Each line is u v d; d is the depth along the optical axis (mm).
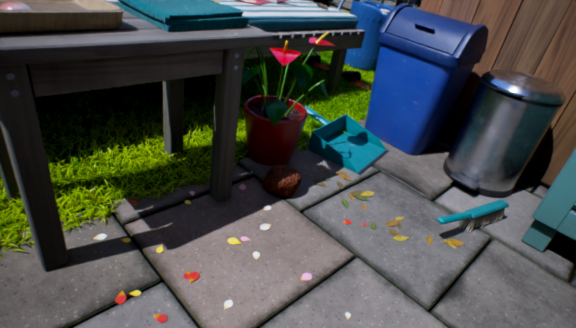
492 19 1329
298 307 739
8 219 791
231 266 801
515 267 953
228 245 853
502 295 860
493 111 1130
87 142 1078
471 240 1019
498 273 922
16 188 836
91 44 565
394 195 1149
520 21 1270
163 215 901
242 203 992
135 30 665
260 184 1080
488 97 1140
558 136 1280
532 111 1076
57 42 543
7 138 557
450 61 1175
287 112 1148
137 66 655
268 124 1070
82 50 559
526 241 1044
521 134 1116
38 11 545
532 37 1257
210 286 748
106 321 646
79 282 703
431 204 1140
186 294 722
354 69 2246
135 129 1230
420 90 1284
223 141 877
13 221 802
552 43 1222
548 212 957
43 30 564
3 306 640
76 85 598
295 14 1497
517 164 1175
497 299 847
